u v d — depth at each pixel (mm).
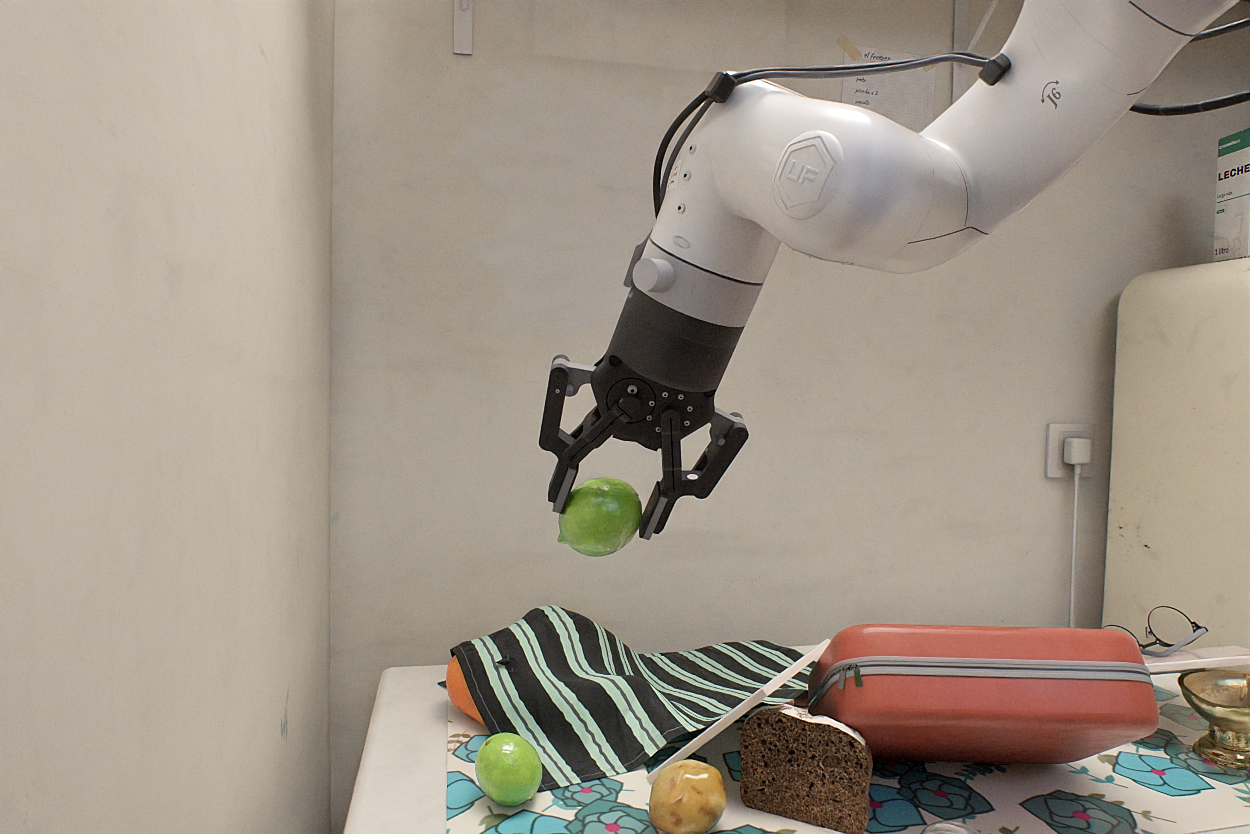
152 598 413
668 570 1117
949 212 409
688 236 445
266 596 671
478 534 1061
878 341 1166
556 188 1060
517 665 804
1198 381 1057
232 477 564
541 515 1077
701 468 548
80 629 332
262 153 637
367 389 1023
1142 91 345
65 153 314
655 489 552
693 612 1128
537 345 1065
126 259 375
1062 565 1251
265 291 656
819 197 366
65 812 318
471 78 1030
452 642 1060
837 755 620
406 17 1010
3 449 273
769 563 1148
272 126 670
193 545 479
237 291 571
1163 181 1256
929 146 399
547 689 781
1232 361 1009
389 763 723
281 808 734
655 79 1080
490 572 1066
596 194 1071
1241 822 641
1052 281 1222
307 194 834
